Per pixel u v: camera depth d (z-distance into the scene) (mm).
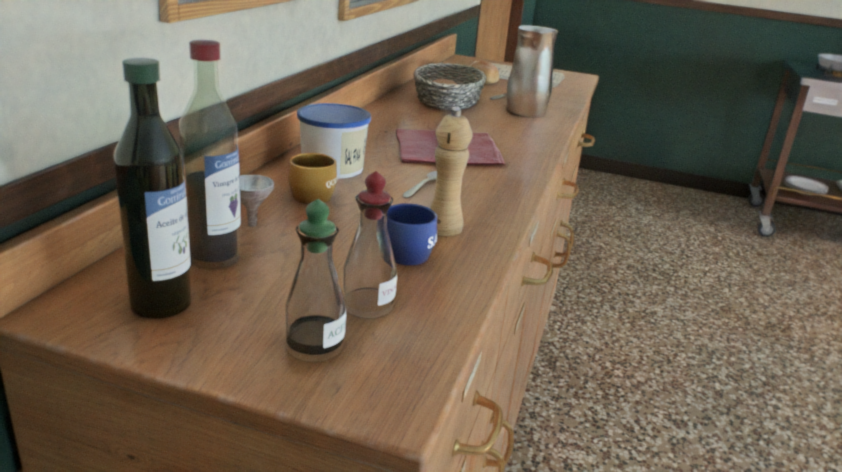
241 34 1093
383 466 607
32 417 759
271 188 947
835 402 2217
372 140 1377
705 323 2606
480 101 1744
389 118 1531
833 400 2226
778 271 3078
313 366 693
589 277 2866
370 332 757
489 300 843
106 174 852
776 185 3305
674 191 3920
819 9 3466
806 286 2965
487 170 1274
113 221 856
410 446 602
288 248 922
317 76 1370
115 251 872
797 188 3379
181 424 686
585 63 3917
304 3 1272
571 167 1933
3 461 793
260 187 977
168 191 691
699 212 3655
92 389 708
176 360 682
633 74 3860
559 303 2649
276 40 1202
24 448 786
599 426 2014
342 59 1470
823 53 3535
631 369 2291
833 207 3271
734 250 3245
